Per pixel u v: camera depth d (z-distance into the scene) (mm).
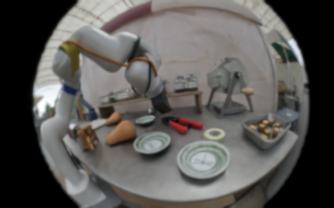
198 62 673
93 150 174
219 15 494
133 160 160
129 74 181
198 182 94
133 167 138
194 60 673
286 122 77
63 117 118
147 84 212
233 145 156
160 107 283
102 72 787
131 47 174
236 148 142
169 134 275
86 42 90
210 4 425
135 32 678
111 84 809
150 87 226
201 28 574
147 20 613
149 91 237
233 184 65
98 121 464
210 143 163
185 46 657
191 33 620
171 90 738
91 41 97
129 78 188
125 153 185
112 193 122
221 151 135
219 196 56
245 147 132
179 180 105
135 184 95
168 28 632
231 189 58
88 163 112
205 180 94
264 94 593
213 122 305
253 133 126
